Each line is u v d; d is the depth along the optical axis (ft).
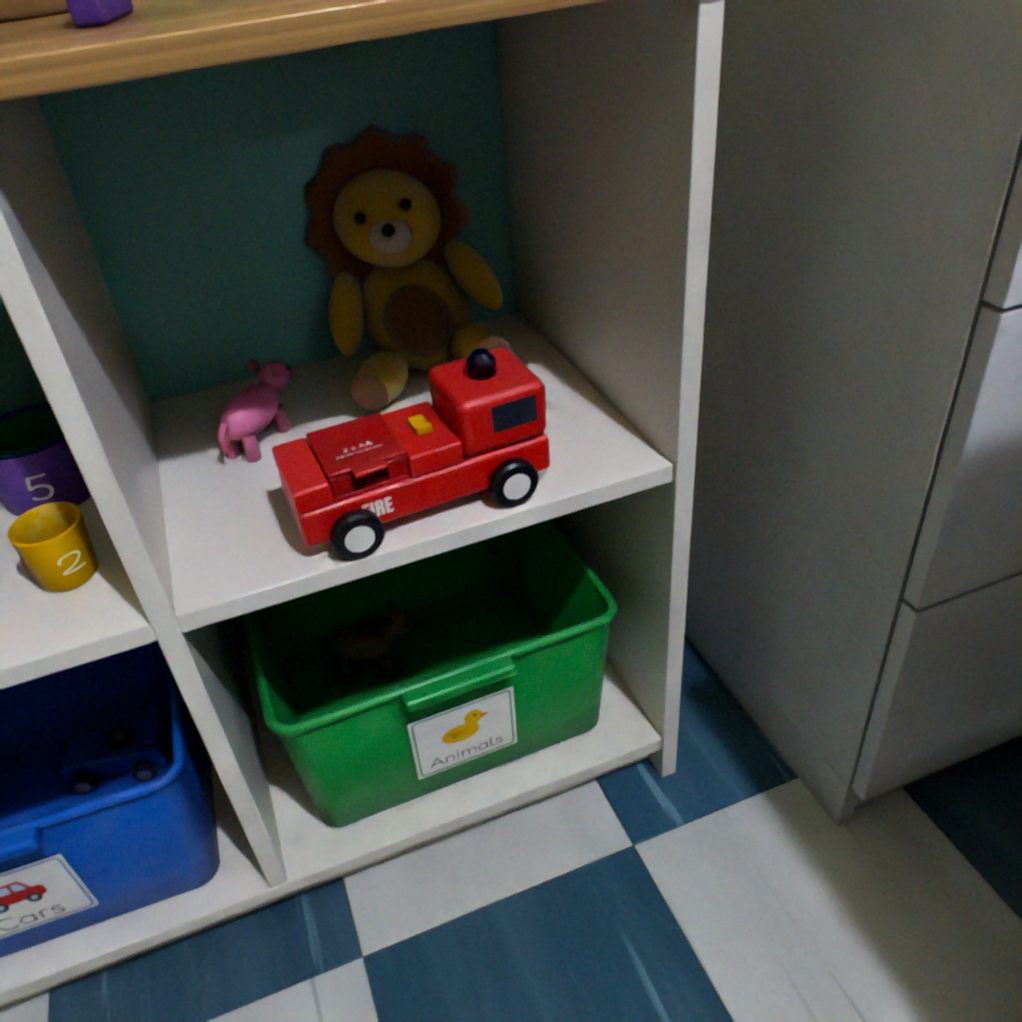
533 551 3.452
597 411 2.671
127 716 3.411
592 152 2.345
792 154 2.271
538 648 2.727
